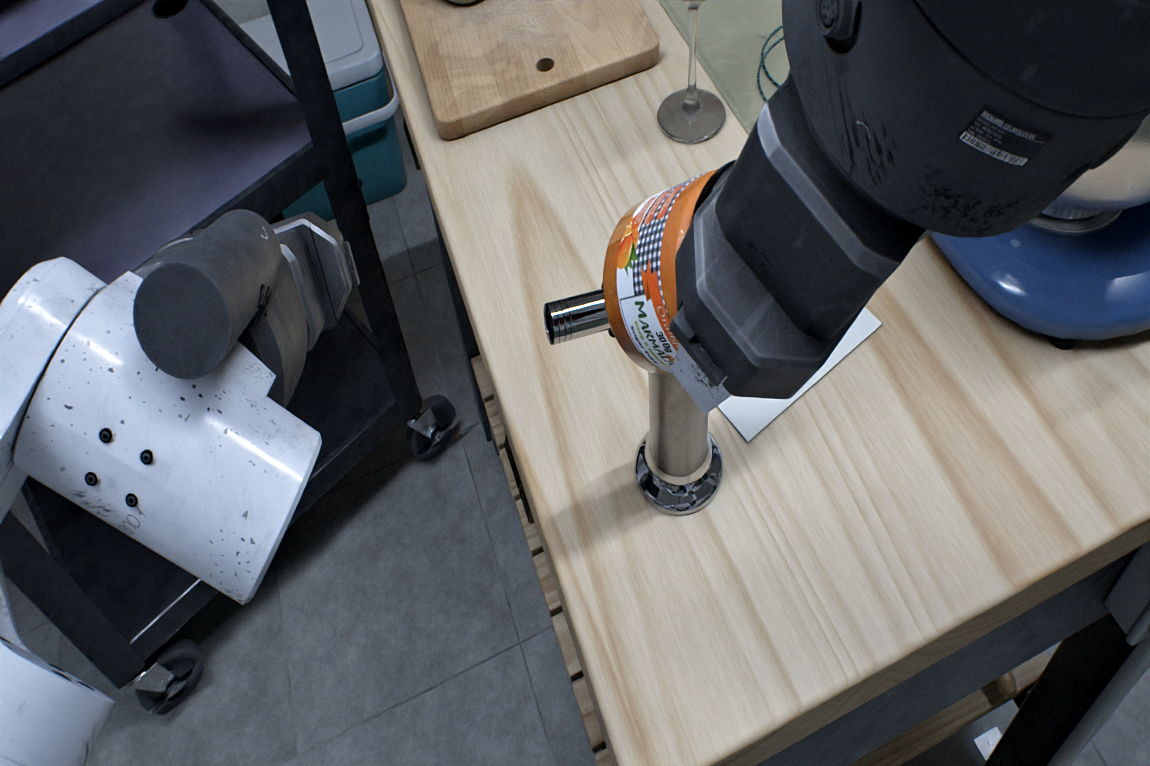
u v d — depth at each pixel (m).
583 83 0.858
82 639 1.317
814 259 0.232
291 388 0.423
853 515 0.593
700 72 0.868
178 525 0.320
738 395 0.270
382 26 0.962
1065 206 0.618
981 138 0.176
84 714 0.298
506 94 0.842
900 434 0.624
